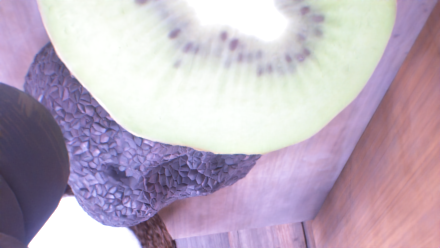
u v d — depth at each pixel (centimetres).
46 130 7.6
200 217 32.8
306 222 91.5
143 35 11.2
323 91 12.7
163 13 11.2
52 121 7.8
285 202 32.8
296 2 11.7
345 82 12.7
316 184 31.1
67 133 14.6
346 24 12.2
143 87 11.6
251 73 12.1
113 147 14.6
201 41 11.6
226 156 16.6
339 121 24.9
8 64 18.0
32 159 7.3
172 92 11.8
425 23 19.2
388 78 22.3
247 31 11.7
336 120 24.8
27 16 16.2
